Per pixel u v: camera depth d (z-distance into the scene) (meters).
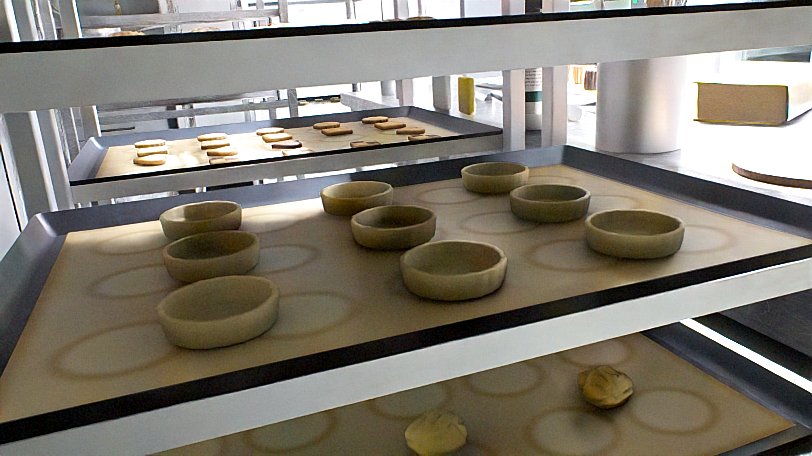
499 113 1.351
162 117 1.773
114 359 0.360
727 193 0.575
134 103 2.101
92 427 0.275
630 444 0.506
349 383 0.314
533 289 0.421
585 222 0.489
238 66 0.258
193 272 0.457
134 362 0.355
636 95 0.860
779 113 1.032
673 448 0.498
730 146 0.895
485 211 0.602
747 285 0.395
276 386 0.301
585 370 0.615
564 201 0.545
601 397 0.539
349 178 0.716
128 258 0.528
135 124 4.135
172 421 0.287
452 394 0.588
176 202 0.657
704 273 0.400
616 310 0.363
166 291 0.453
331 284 0.449
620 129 0.884
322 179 0.707
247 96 2.220
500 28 0.294
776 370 1.900
